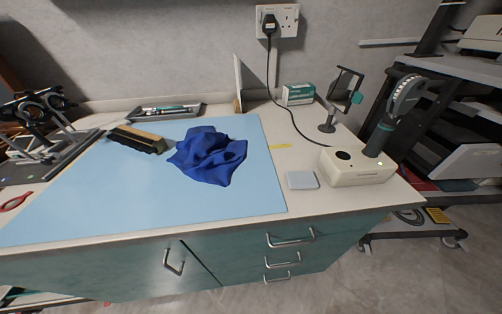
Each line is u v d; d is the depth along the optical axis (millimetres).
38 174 383
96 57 552
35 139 427
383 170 300
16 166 409
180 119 592
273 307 754
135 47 546
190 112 600
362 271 848
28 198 335
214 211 293
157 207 304
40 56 533
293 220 286
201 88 661
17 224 287
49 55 534
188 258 422
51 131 596
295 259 558
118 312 759
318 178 349
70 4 463
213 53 583
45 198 330
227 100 691
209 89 667
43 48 520
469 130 510
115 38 524
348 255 907
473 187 643
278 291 797
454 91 456
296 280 829
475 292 769
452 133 500
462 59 526
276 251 472
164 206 305
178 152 429
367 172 300
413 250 915
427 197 627
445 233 846
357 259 891
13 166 410
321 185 334
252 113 609
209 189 333
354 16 558
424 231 858
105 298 619
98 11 479
